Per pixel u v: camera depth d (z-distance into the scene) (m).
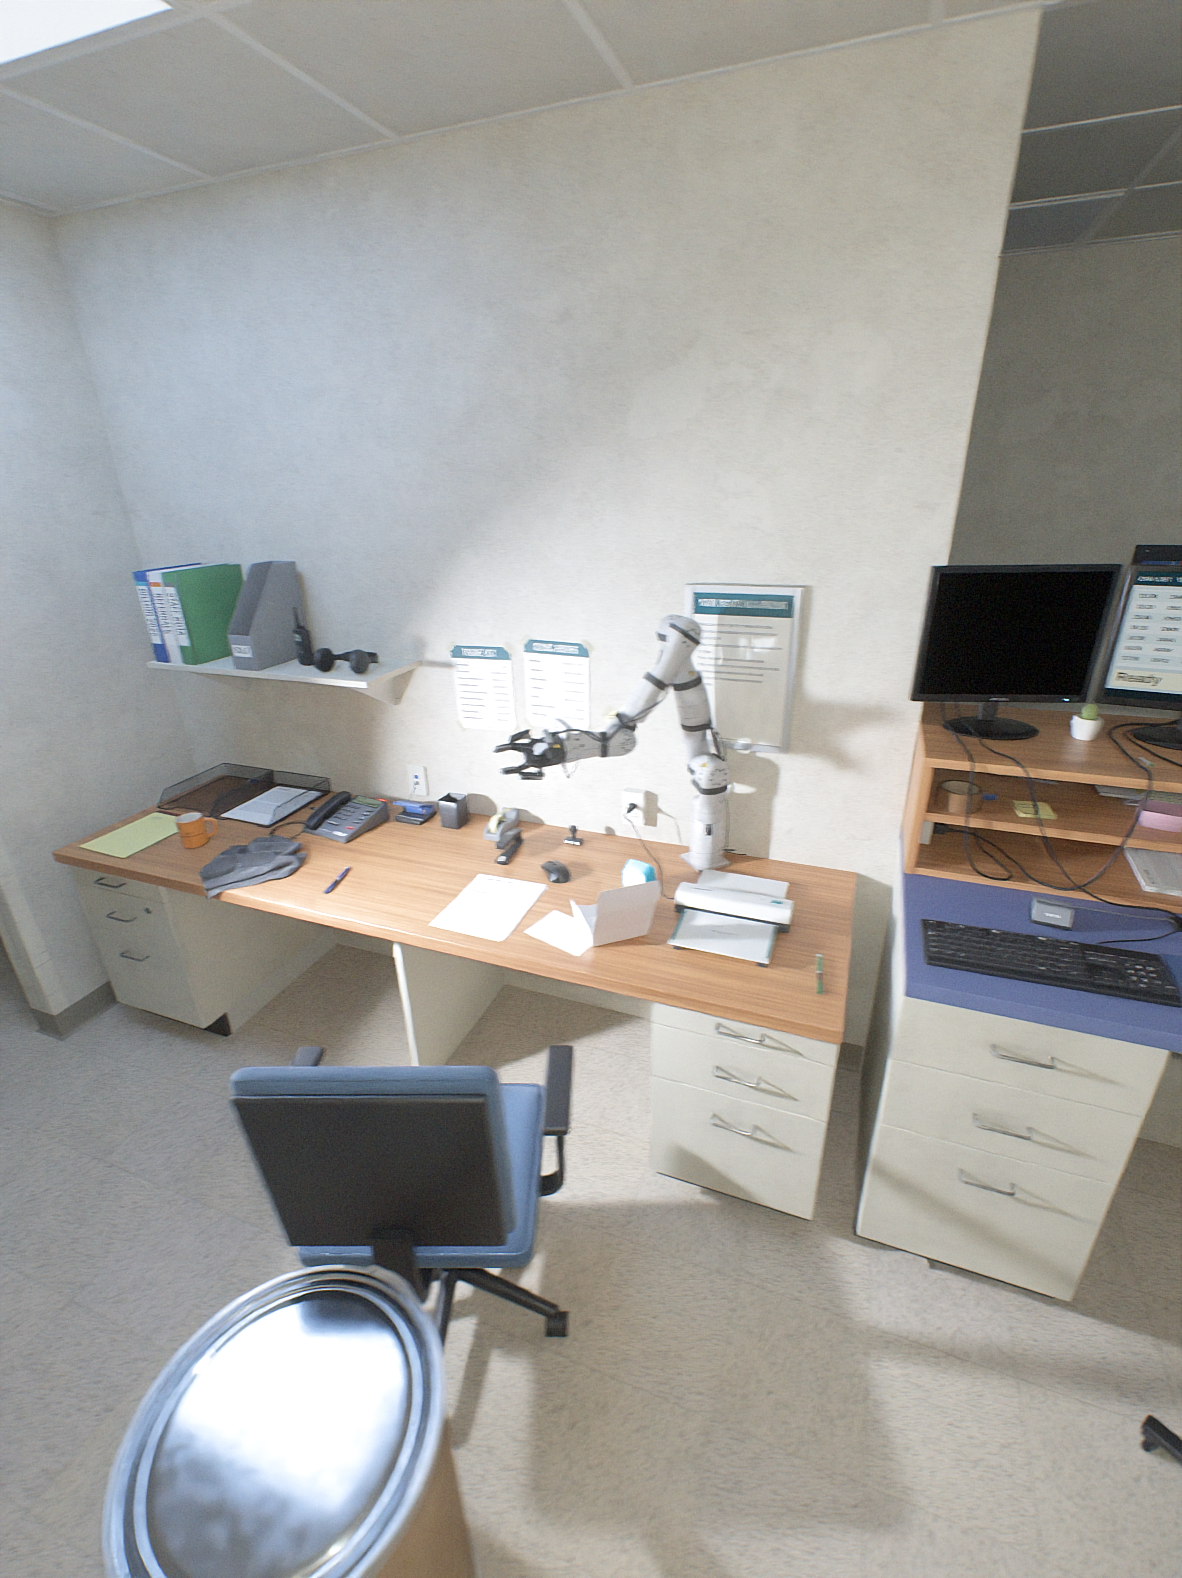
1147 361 2.855
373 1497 0.900
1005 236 2.623
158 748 2.796
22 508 2.250
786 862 2.161
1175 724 1.796
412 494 2.144
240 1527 0.877
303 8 1.278
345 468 2.190
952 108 1.411
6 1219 1.949
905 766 1.934
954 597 1.691
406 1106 1.099
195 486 2.418
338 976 2.874
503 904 1.979
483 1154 1.153
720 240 1.629
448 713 2.406
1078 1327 1.648
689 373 1.755
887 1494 1.387
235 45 1.382
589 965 1.728
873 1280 1.753
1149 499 3.018
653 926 1.871
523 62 1.461
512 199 1.747
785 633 1.898
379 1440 0.953
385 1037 2.554
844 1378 1.565
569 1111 1.422
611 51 1.421
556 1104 1.435
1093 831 1.602
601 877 2.104
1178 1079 1.998
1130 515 3.062
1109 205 2.320
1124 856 1.796
